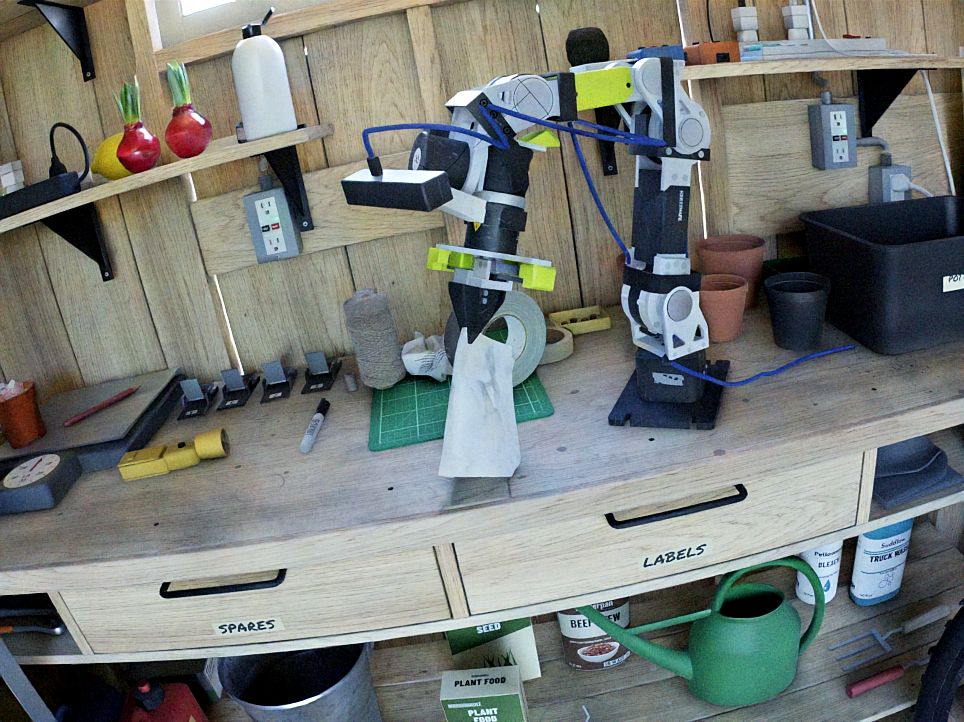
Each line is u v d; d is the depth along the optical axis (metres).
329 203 1.134
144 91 1.025
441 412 0.932
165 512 0.801
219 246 1.144
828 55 1.006
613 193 1.201
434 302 1.253
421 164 0.647
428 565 0.796
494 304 0.706
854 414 0.735
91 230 1.085
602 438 0.800
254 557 0.716
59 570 0.711
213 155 0.847
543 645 1.384
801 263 1.206
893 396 0.752
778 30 1.101
